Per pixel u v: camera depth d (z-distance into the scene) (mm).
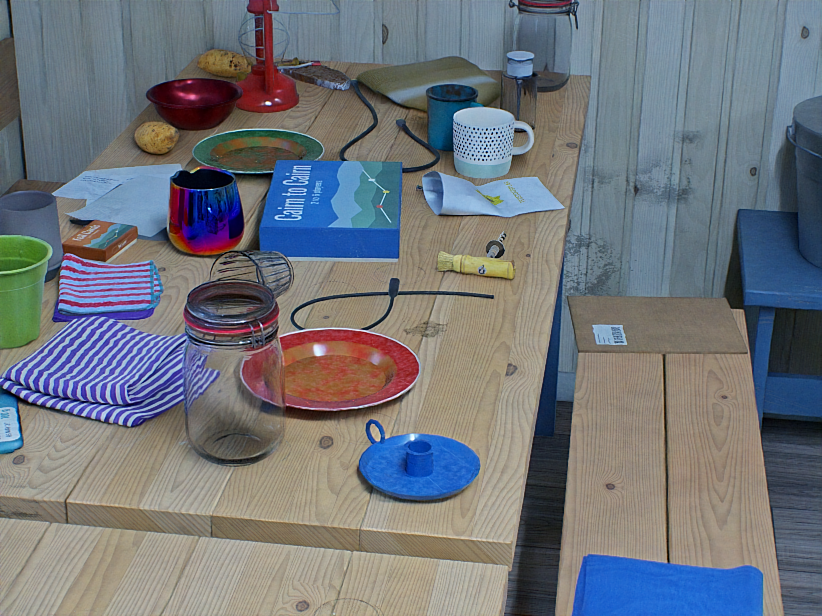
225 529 1613
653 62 3069
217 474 1678
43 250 1951
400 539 1587
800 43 3012
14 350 1933
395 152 2598
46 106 3294
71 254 2115
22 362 1834
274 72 2786
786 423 3319
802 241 2929
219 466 1692
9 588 1488
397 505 1627
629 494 2222
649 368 2571
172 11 3169
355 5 3109
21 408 1802
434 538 1580
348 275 2149
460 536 1577
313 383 1856
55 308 2026
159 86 2729
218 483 1661
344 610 1463
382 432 1709
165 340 1923
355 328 2001
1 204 2100
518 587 2775
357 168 2381
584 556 2072
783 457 3192
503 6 3066
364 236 2172
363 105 2820
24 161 3404
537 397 1852
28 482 1658
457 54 3119
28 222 2059
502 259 2205
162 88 2734
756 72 3047
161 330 1988
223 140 2589
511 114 2504
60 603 1467
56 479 1664
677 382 2528
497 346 1960
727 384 2524
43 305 2050
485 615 1459
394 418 1793
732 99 3076
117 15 3189
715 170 3144
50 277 2113
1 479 1663
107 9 3187
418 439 1681
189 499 1632
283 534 1605
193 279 2130
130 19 3189
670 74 3073
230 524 1609
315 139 2589
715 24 3021
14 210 2123
